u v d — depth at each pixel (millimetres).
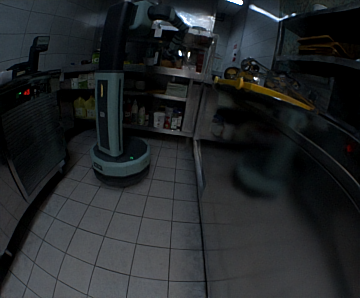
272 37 1181
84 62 1266
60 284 302
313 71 585
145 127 1630
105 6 1299
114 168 935
